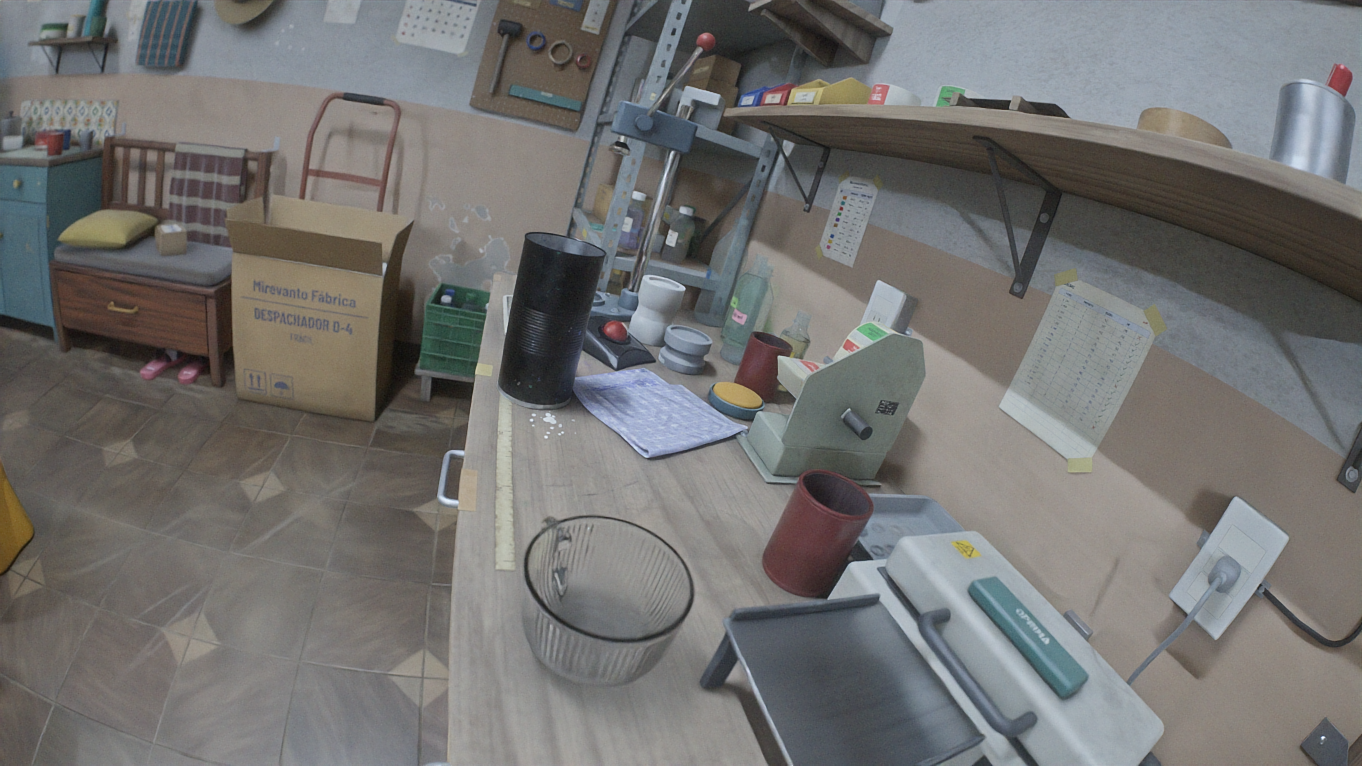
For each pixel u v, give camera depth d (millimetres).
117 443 985
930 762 221
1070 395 505
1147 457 406
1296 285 267
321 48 1498
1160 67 393
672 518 509
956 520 630
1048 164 455
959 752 231
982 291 649
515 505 450
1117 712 222
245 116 1483
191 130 1396
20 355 921
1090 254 497
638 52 1929
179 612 726
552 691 290
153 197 1422
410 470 1543
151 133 1308
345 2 1449
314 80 1543
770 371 846
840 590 412
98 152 1135
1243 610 269
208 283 1317
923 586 344
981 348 640
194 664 652
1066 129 353
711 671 319
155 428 1131
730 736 295
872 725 251
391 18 1552
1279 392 280
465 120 1836
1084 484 471
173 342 1322
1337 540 198
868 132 715
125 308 1189
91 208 1192
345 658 876
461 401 2037
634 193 1323
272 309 1394
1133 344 437
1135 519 405
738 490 594
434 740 800
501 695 274
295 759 617
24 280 922
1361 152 183
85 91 1045
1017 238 600
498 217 2050
